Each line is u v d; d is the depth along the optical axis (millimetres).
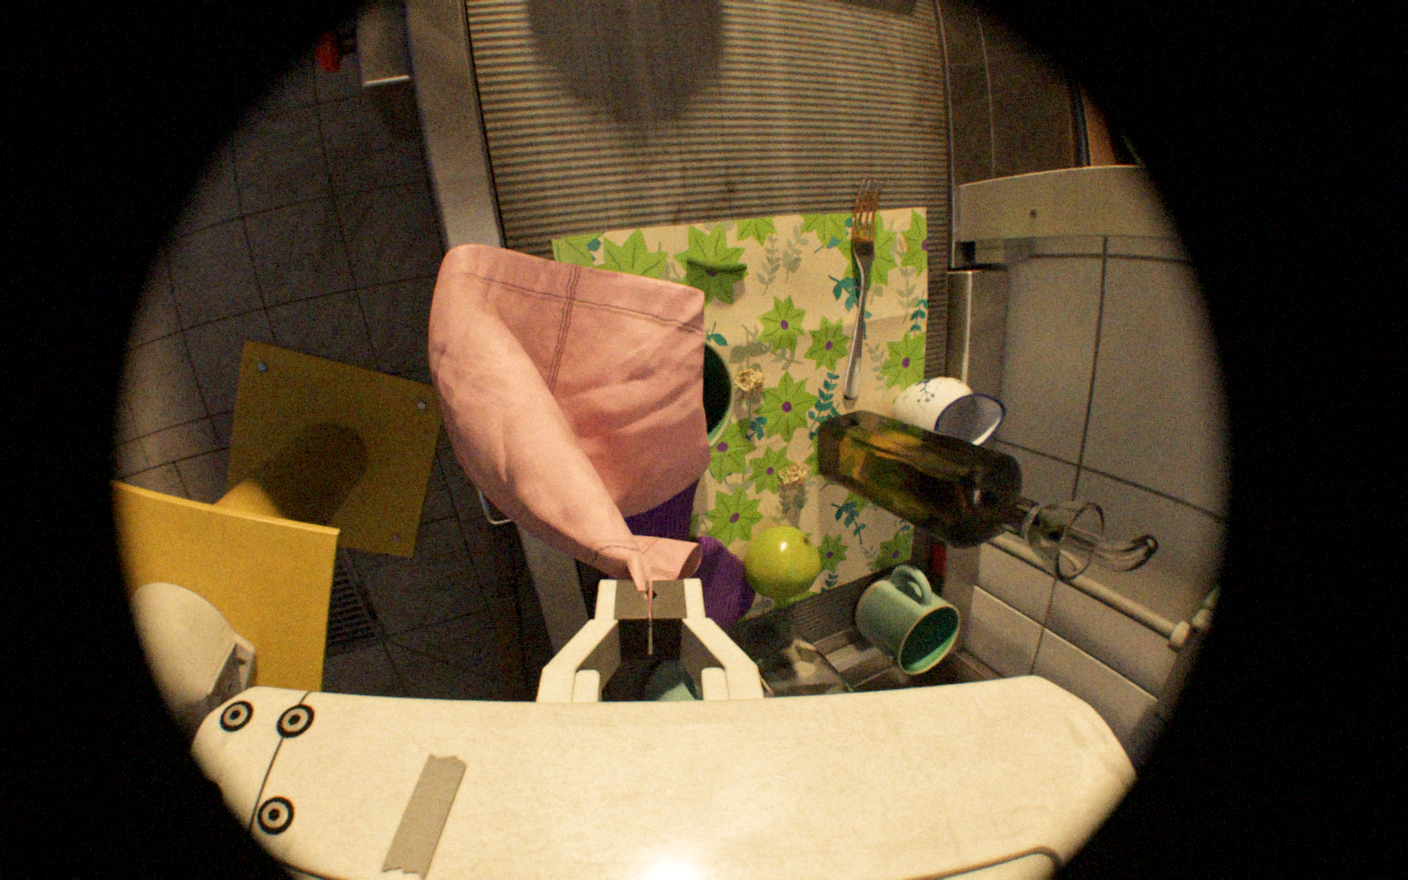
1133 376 371
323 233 940
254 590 469
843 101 372
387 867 68
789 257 398
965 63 394
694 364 300
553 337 316
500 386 229
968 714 96
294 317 969
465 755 87
